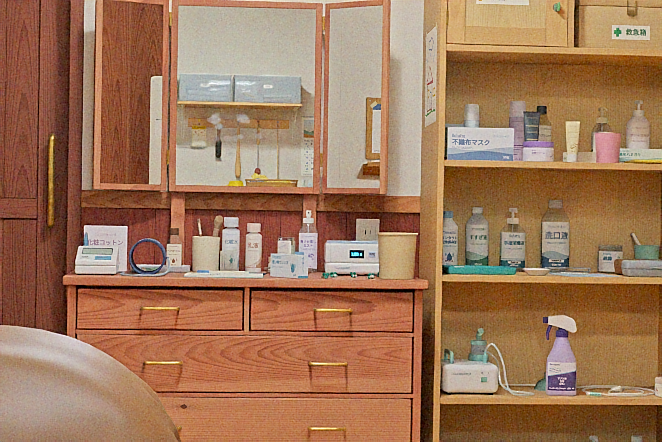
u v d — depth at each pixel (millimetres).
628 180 4530
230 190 4381
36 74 4501
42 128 4494
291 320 4036
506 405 4505
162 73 4352
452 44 4166
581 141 4516
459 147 4195
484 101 4489
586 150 4518
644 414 4542
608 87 4522
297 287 4016
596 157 4277
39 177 4495
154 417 748
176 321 4009
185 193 4421
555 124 4508
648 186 4536
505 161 4182
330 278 4073
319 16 4398
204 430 4018
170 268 4250
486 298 4496
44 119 4494
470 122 4345
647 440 4544
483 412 4499
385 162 4277
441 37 4160
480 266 4378
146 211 4422
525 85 4499
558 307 4515
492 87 4490
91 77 4411
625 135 4528
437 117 4182
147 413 746
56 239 4501
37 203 4497
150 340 4003
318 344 4043
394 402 4063
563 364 4241
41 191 4496
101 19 4265
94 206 4398
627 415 4538
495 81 4491
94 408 734
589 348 4525
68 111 4500
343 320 4048
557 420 4519
